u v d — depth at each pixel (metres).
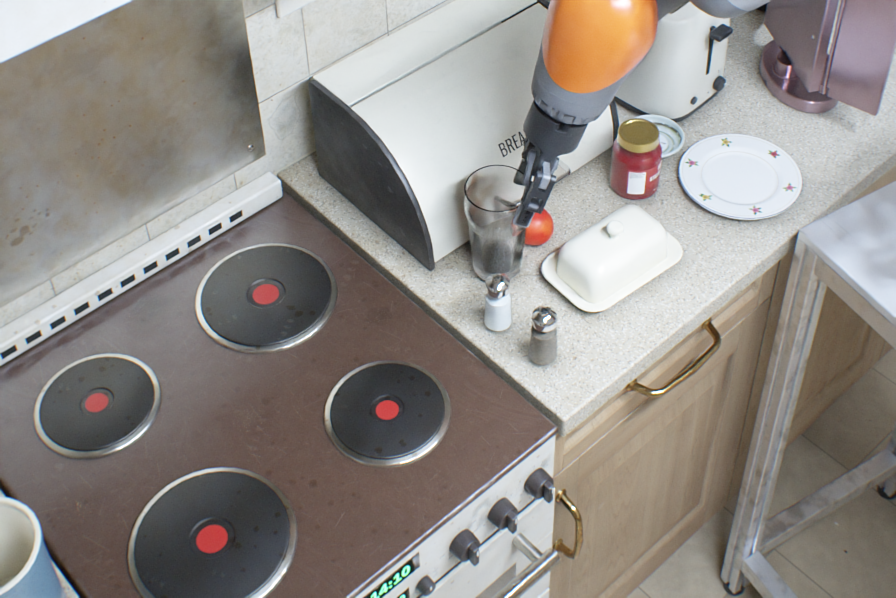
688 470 2.137
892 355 2.813
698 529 2.336
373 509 1.526
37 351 1.710
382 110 1.775
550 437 1.602
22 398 1.654
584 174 1.932
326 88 1.802
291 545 1.488
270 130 1.894
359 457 1.574
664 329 1.711
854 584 2.420
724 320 1.909
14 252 1.668
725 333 1.941
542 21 1.918
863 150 1.959
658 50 1.923
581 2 1.467
